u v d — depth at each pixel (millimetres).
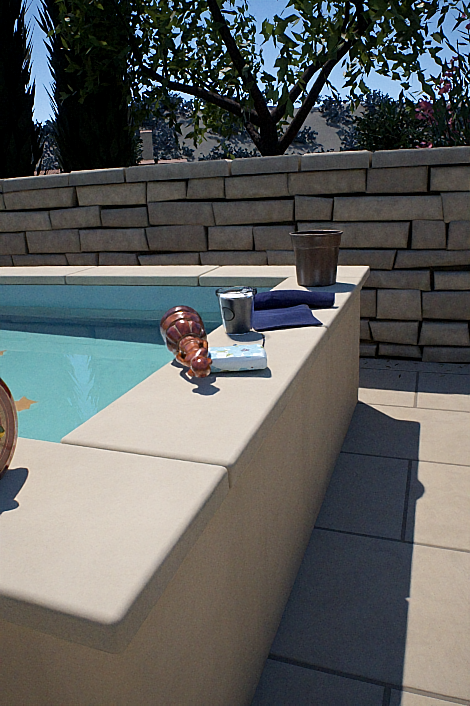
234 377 894
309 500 1240
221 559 690
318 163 2350
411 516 1345
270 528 917
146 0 6284
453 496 1417
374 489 1475
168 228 2713
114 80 7231
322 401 1326
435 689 874
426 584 1112
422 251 2341
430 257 2327
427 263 2341
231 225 2634
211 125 7395
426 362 2452
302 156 2368
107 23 5881
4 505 555
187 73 7147
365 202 2346
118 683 476
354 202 2362
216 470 604
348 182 2350
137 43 6299
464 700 852
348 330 1701
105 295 2102
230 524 716
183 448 660
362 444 1733
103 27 5836
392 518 1343
